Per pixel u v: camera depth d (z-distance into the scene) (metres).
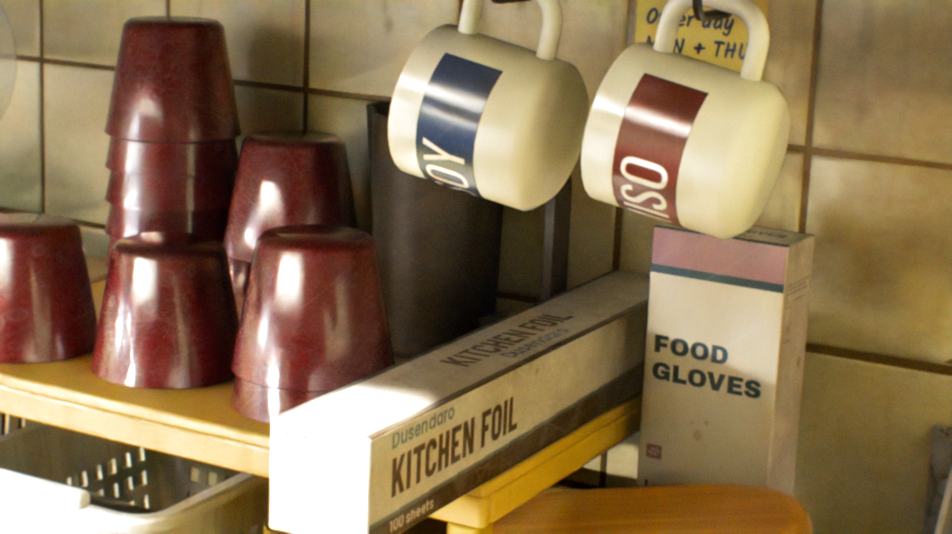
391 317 0.906
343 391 0.698
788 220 0.895
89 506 0.855
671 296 0.816
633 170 0.581
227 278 0.859
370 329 0.800
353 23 0.999
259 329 0.795
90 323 0.896
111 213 0.990
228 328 0.857
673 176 0.575
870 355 0.888
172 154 0.963
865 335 0.886
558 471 0.790
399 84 0.619
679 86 0.578
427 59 0.618
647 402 0.832
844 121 0.872
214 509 0.892
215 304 0.849
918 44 0.847
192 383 0.842
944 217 0.856
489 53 0.617
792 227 0.894
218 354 0.850
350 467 0.649
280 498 0.667
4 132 1.142
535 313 0.831
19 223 0.889
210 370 0.847
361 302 0.795
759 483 0.809
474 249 0.895
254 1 1.029
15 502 0.869
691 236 0.806
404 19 0.983
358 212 1.020
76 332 0.884
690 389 0.819
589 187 0.599
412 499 0.677
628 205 0.596
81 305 0.888
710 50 0.897
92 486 1.007
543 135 0.612
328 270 0.786
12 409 0.851
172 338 0.838
